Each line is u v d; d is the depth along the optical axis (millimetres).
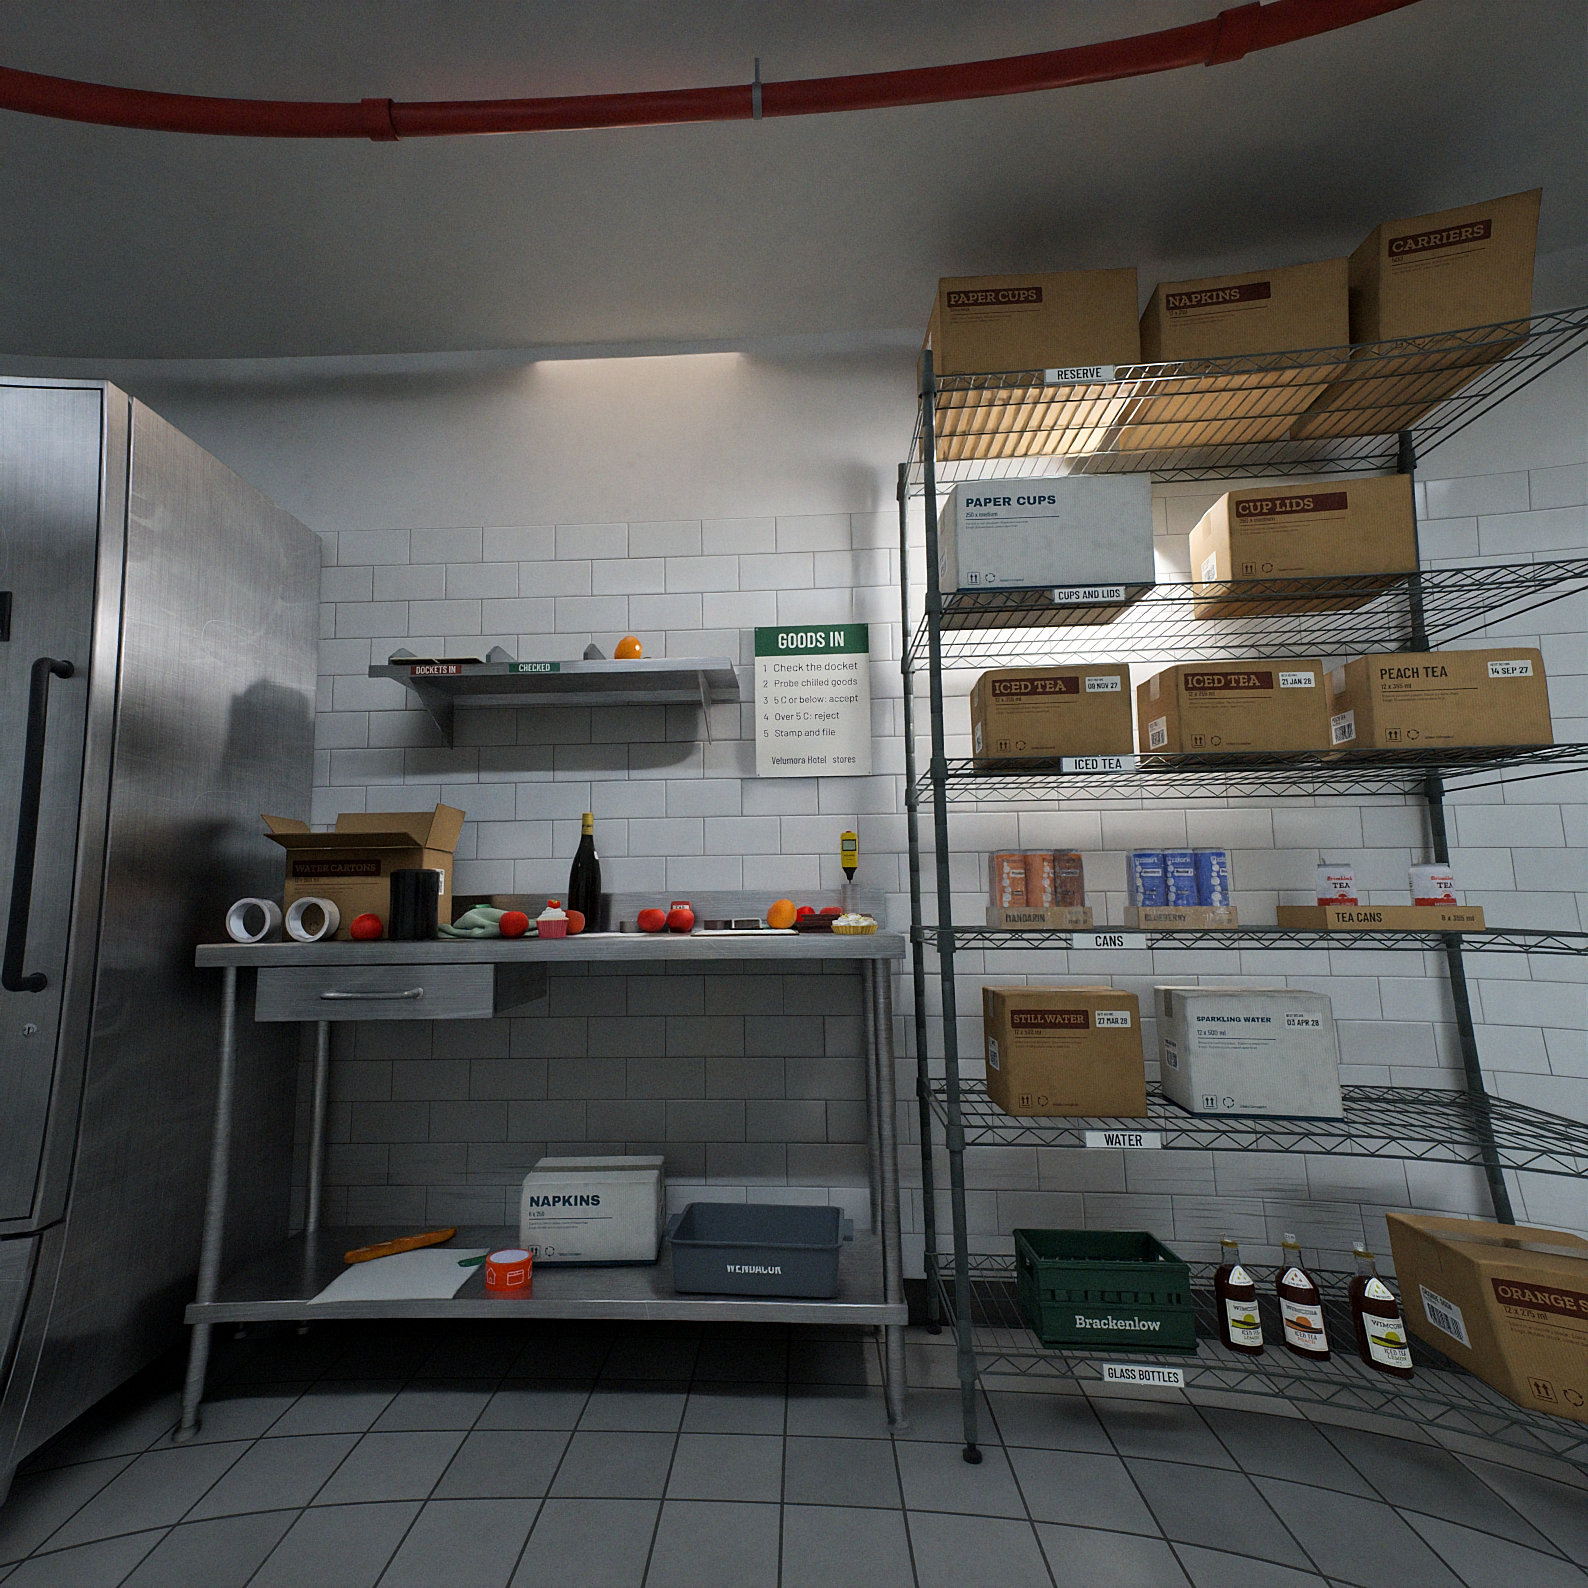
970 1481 1743
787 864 2506
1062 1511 1677
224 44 1867
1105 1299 1843
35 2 1869
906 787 2509
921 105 1952
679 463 2663
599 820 2556
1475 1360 1865
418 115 1859
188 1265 2100
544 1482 1748
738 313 2587
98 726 1849
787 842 2513
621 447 2680
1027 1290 1940
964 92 1804
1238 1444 1901
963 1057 2417
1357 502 1992
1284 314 2102
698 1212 2211
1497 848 2393
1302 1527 1711
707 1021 2472
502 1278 1998
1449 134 2161
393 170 2104
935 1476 1754
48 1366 1783
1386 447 2530
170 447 2079
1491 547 2481
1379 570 1969
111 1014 1872
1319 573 1984
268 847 2400
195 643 2137
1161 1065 2124
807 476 2632
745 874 2511
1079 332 2137
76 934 1789
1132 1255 2016
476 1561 1573
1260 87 1978
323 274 2431
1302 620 2491
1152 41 1767
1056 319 2142
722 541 2627
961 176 2132
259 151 2074
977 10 1776
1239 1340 1842
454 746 2609
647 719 2581
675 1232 2027
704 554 2626
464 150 2048
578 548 2653
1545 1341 1810
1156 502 2555
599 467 2678
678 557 2630
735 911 2477
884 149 2054
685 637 2601
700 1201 2420
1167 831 2450
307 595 2613
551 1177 2183
